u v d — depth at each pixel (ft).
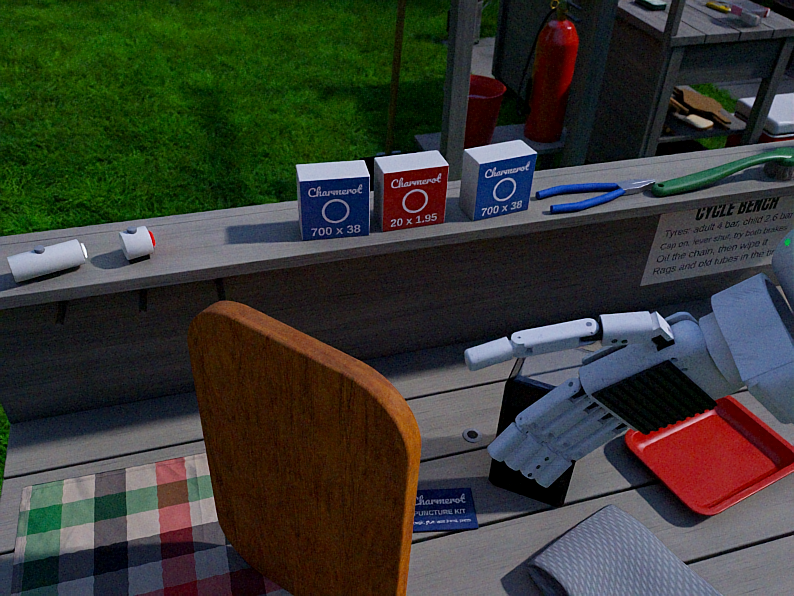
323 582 2.609
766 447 3.464
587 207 3.245
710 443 3.485
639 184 3.380
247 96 13.089
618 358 1.615
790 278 1.474
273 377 2.105
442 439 3.470
